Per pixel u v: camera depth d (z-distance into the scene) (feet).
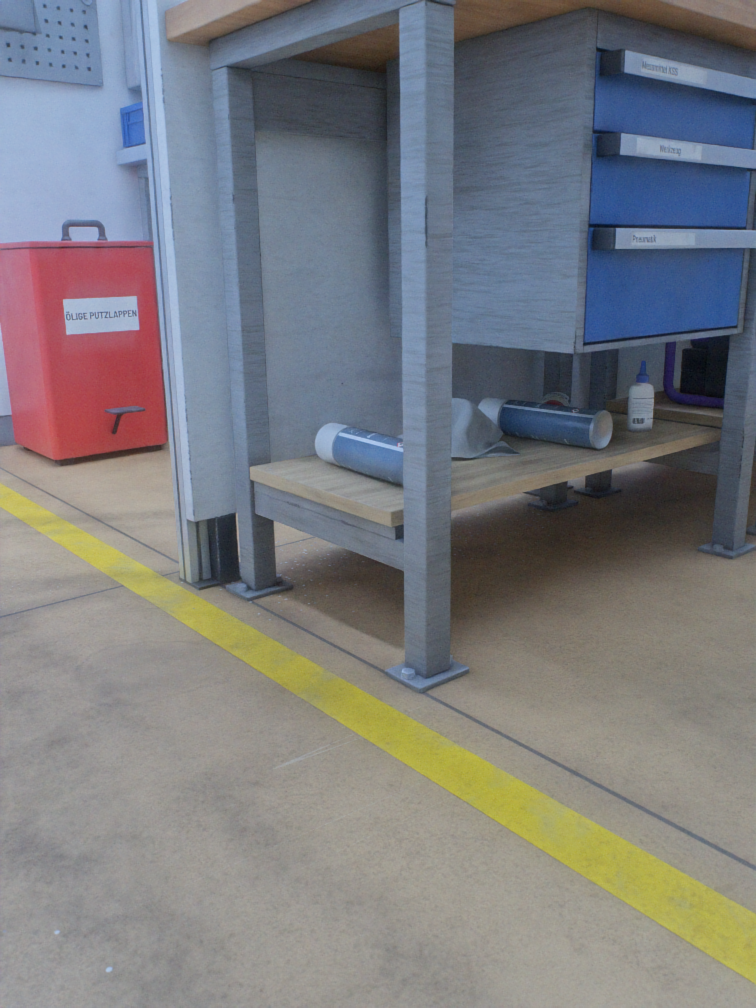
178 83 4.214
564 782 3.039
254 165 4.254
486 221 4.299
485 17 3.805
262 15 3.720
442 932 2.372
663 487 6.822
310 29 3.552
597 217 3.955
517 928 2.382
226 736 3.365
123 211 9.011
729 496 5.226
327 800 2.959
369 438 4.226
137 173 8.880
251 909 2.466
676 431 5.284
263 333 4.472
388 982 2.210
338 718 3.482
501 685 3.731
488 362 5.961
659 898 2.481
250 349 4.441
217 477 4.782
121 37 8.654
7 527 6.052
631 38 3.866
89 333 7.709
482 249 4.352
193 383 4.579
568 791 2.988
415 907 2.465
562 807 2.899
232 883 2.571
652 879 2.557
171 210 4.320
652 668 3.861
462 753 3.224
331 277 5.004
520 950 2.306
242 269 4.324
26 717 3.525
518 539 5.634
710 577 4.927
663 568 5.078
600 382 6.422
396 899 2.497
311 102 4.412
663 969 2.235
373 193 5.076
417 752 3.235
